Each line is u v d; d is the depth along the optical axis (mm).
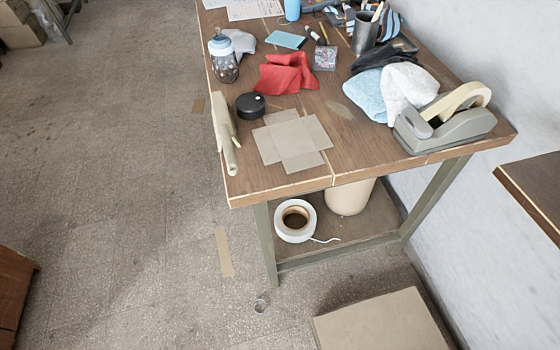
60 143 1893
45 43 2694
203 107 2075
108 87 2252
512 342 867
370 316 1148
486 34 730
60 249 1442
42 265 1394
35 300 1296
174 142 1871
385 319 1140
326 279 1318
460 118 609
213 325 1215
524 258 764
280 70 800
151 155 1808
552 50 593
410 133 632
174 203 1588
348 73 846
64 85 2283
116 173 1727
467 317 1047
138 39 2694
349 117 731
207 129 1936
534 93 647
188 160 1775
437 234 1115
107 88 2244
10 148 1878
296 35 977
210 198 1602
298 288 1297
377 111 679
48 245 1456
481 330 989
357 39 866
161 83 2265
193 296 1288
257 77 846
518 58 665
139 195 1627
